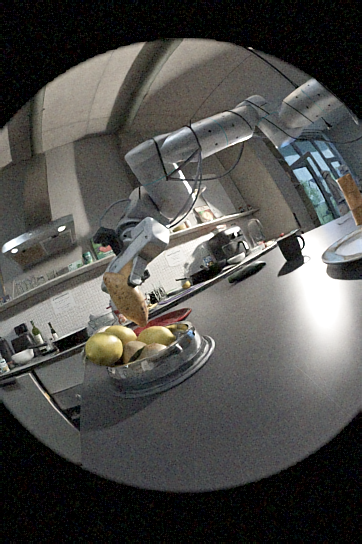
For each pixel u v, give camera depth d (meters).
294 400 0.096
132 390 0.218
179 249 1.883
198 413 0.137
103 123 1.601
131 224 0.410
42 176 1.183
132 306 0.312
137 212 0.396
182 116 2.073
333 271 0.293
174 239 1.889
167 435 0.113
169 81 1.283
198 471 0.058
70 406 0.647
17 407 0.393
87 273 1.450
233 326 0.339
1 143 0.714
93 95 1.064
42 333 1.133
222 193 2.357
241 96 1.807
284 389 0.116
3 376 0.456
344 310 0.161
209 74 1.259
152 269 1.717
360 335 0.103
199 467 0.063
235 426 0.100
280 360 0.163
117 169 1.804
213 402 0.148
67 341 0.830
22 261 1.052
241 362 0.203
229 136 0.389
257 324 0.291
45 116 0.923
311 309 0.226
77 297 1.364
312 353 0.139
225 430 0.100
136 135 1.743
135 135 1.737
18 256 0.949
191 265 1.901
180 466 0.067
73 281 1.379
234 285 0.763
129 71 0.923
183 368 0.234
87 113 1.292
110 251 1.526
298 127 0.332
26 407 0.438
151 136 2.144
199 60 0.969
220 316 0.443
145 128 2.068
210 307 0.587
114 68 0.791
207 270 1.380
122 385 0.227
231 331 0.320
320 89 0.155
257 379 0.153
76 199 1.537
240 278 0.808
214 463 0.064
